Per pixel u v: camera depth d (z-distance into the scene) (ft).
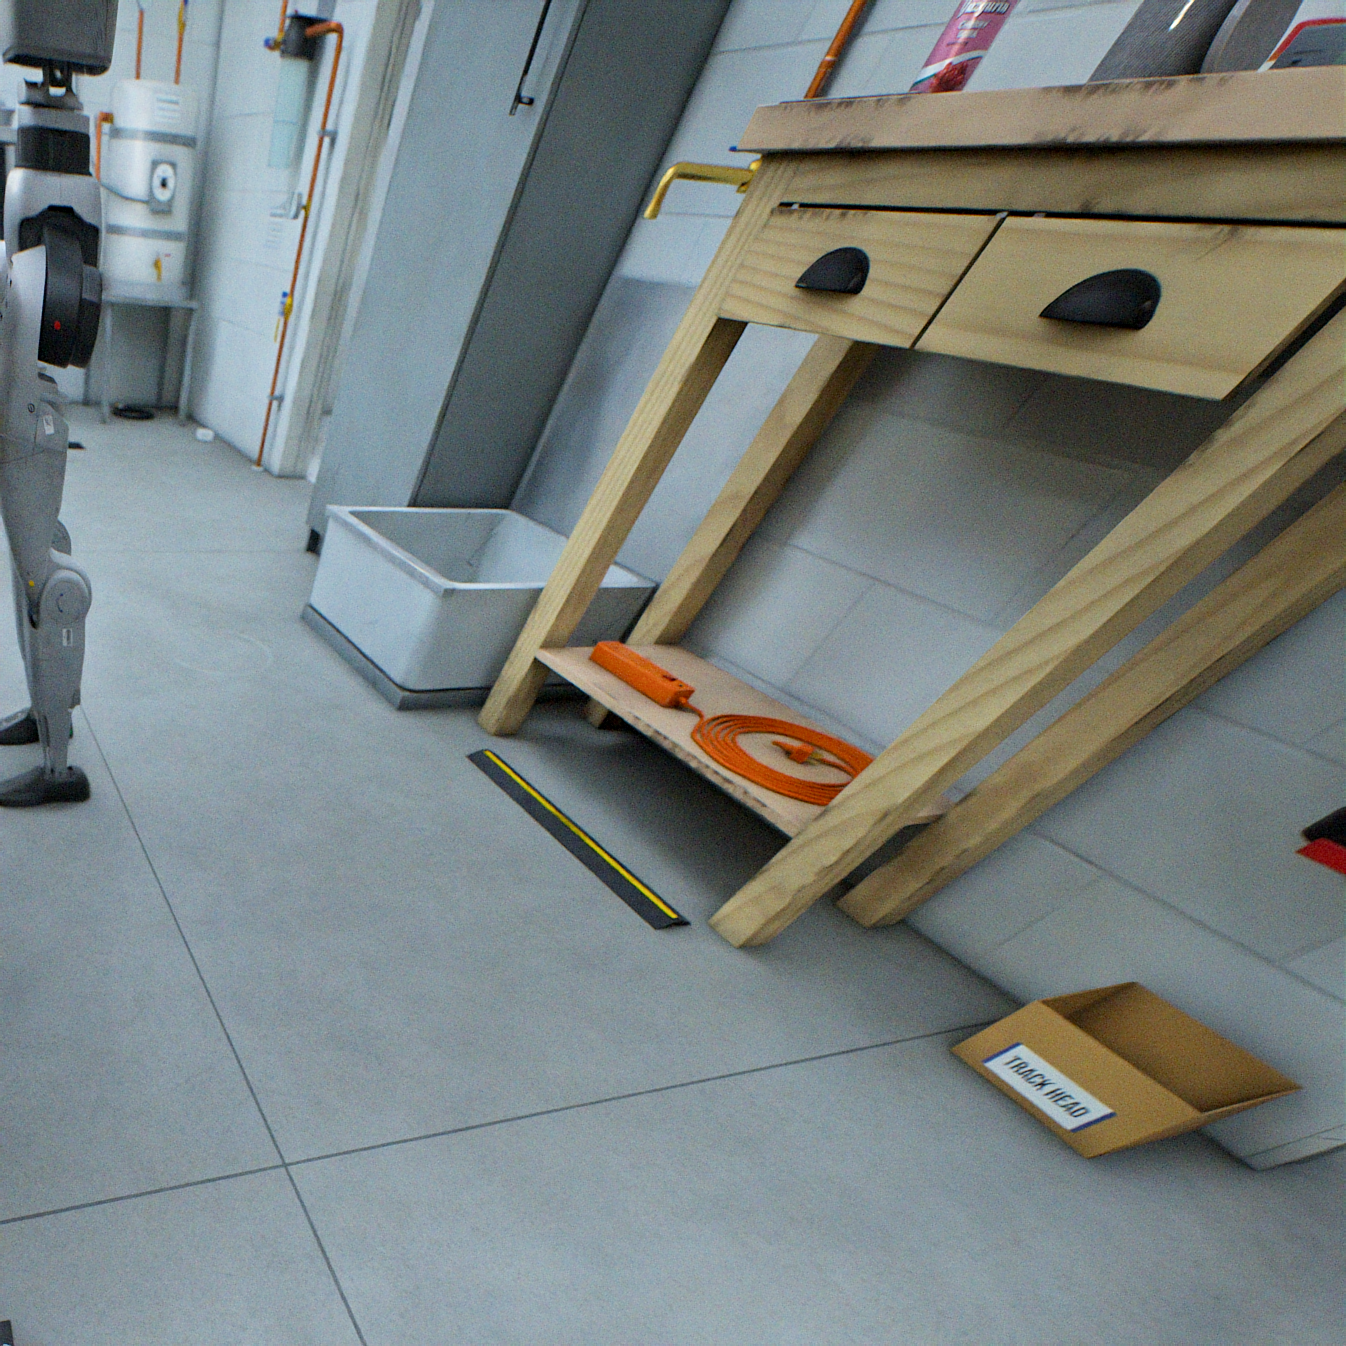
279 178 9.032
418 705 5.491
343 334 12.828
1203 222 2.821
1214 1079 3.129
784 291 3.209
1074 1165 3.061
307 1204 2.675
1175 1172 3.076
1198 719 3.094
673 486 5.010
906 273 2.828
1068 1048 3.090
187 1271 2.473
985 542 3.625
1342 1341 2.616
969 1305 2.602
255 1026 3.242
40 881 3.811
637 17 4.264
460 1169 2.824
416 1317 2.426
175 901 3.783
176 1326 2.349
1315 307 2.043
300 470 10.126
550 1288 2.529
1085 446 3.280
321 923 3.752
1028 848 3.633
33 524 3.119
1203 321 2.216
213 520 8.472
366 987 3.461
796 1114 3.134
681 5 4.269
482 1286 2.515
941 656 3.840
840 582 4.208
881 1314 2.555
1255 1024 3.066
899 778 3.109
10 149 10.231
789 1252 2.690
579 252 5.075
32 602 3.402
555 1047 3.292
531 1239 2.648
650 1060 3.282
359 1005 3.378
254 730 5.101
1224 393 2.199
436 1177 2.792
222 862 4.040
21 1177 2.662
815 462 4.240
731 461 4.644
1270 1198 3.021
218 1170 2.742
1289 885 2.941
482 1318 2.441
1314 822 2.868
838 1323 2.521
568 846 4.388
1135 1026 3.320
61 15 2.244
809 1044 3.426
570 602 4.586
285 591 7.044
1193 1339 2.579
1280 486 2.217
